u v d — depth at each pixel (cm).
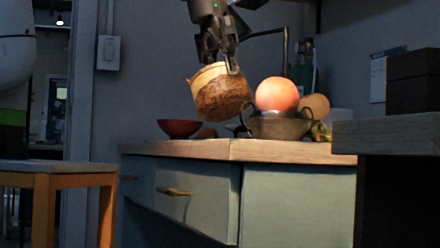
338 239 124.7
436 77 80.5
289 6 285.5
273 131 132.5
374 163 90.9
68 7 1208.1
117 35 274.2
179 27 278.1
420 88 81.4
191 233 268.8
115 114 272.5
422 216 91.6
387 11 215.0
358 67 233.1
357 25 235.4
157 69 275.9
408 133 74.1
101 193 163.1
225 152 123.6
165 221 267.5
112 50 269.2
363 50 230.1
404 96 85.0
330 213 124.7
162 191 158.4
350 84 238.5
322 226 124.3
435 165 92.3
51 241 132.2
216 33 148.1
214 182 134.4
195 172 149.8
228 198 124.6
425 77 80.5
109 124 272.0
